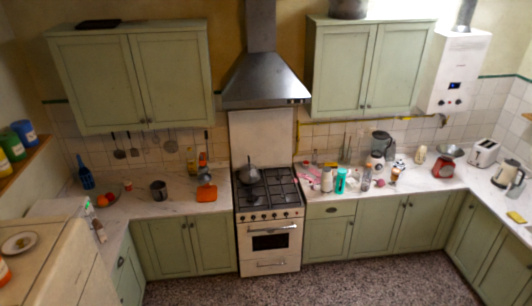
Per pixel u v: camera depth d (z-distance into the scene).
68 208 2.202
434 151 3.236
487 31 2.671
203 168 2.521
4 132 2.102
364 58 2.362
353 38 2.274
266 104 2.283
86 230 1.699
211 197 2.658
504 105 3.062
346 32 2.238
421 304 2.827
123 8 2.271
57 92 2.528
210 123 2.488
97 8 2.253
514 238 2.377
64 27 2.127
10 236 1.545
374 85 2.478
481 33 2.448
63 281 1.438
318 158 3.127
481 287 2.755
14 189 2.154
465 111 3.060
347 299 2.879
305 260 3.060
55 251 1.469
